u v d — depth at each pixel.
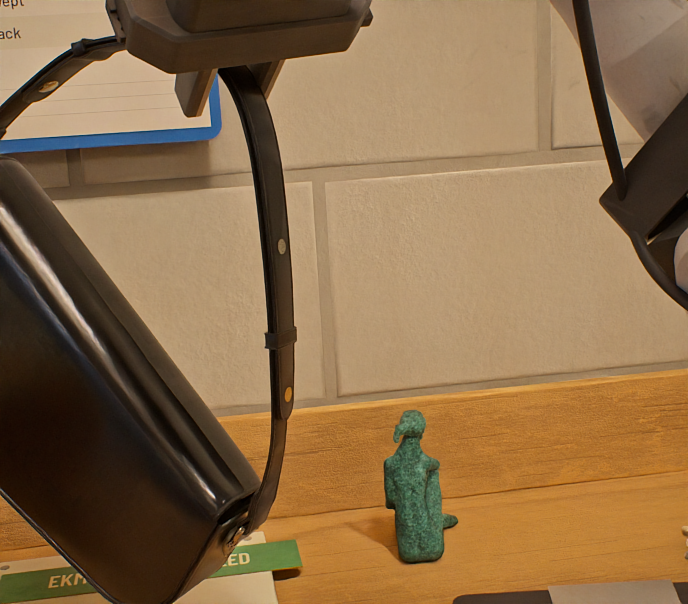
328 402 0.923
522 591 0.767
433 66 0.867
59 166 0.838
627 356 0.956
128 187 0.852
